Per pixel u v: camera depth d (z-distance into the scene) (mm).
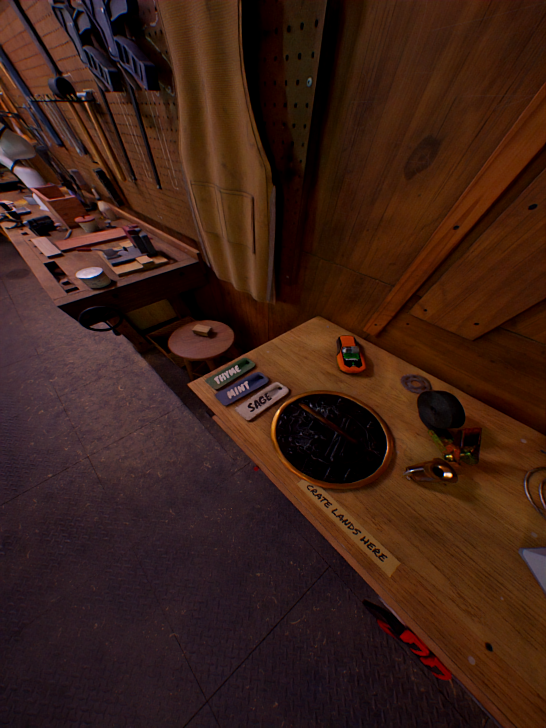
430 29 240
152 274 905
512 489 402
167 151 657
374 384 550
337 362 588
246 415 495
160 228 1167
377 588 388
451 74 250
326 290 623
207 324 1057
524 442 455
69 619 837
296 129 377
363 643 789
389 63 275
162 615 839
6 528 1017
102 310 885
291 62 322
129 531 1003
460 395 527
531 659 283
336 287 589
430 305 438
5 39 882
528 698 265
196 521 1022
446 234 344
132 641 800
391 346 597
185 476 1143
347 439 436
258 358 610
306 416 489
